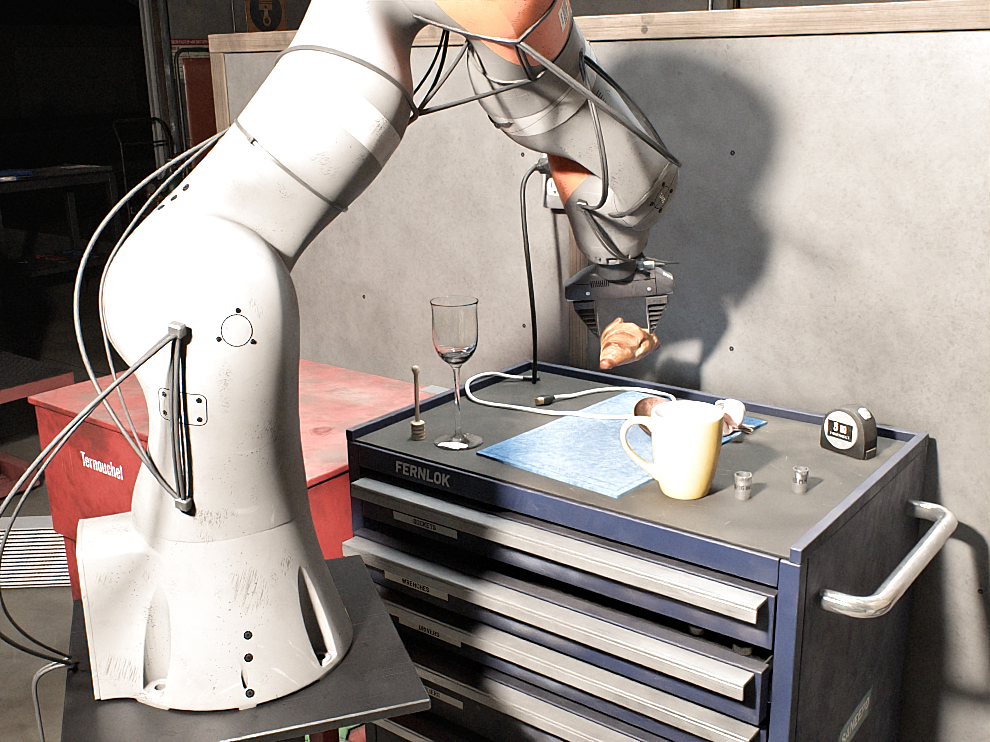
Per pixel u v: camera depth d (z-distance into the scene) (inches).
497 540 54.72
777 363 65.01
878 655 58.13
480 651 59.19
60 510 81.83
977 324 57.30
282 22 343.36
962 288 57.33
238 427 36.95
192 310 35.34
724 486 53.83
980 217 55.93
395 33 40.35
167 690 39.12
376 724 66.58
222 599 38.94
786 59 60.24
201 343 35.45
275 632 39.71
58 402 78.72
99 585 39.17
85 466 77.87
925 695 64.19
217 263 36.04
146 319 35.74
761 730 48.93
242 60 87.92
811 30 58.88
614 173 48.66
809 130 60.40
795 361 64.25
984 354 57.44
